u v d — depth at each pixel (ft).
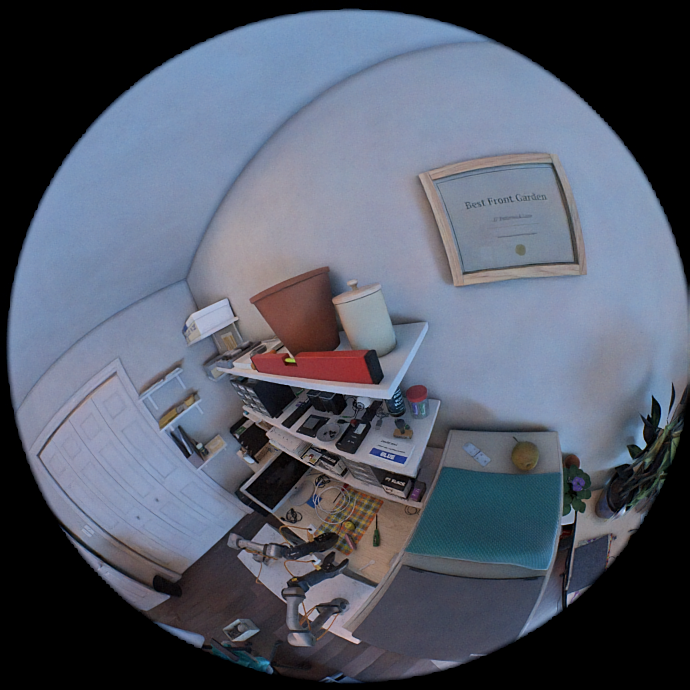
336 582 1.584
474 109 0.398
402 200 1.099
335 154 1.079
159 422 3.222
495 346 1.260
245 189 1.683
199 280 3.648
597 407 0.753
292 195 1.478
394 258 1.375
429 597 0.408
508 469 1.105
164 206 1.252
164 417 3.421
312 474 3.831
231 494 4.636
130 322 2.949
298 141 1.100
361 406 1.857
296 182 1.379
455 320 1.359
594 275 0.535
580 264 0.561
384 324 1.171
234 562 2.849
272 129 1.029
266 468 2.956
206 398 4.708
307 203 1.461
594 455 0.794
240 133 0.892
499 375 1.336
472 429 1.744
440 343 1.523
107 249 0.949
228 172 1.435
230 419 5.236
